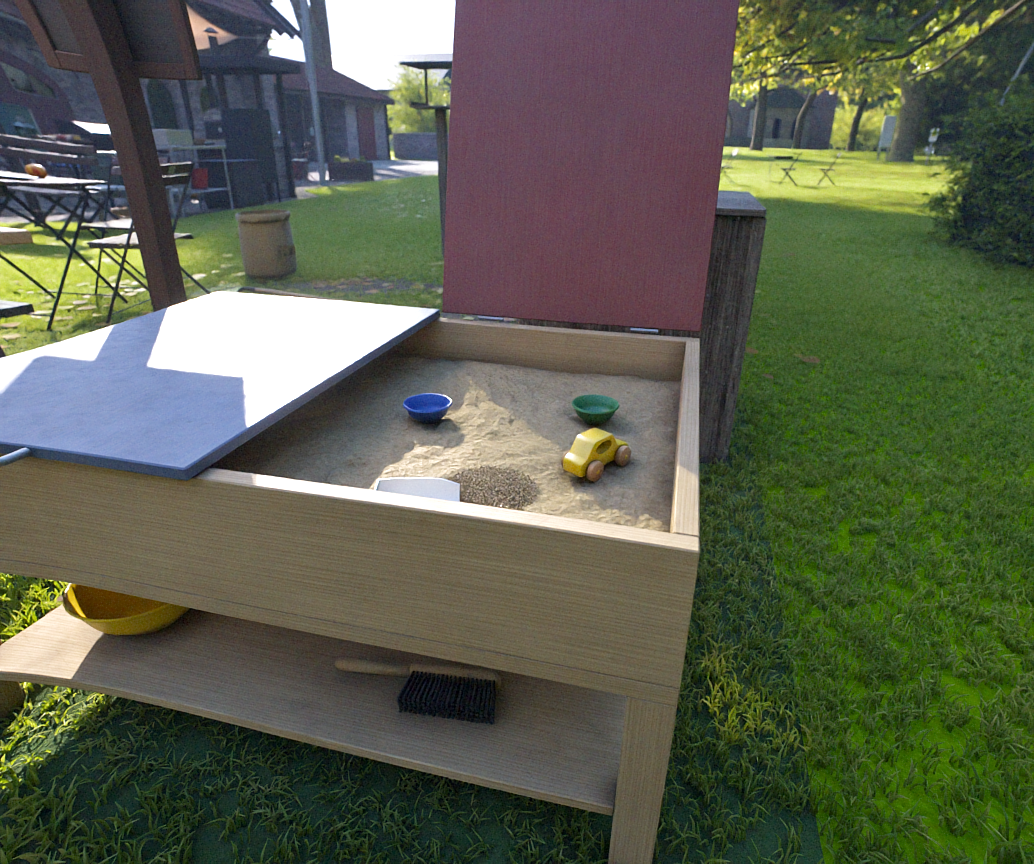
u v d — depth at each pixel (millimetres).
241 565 810
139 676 1036
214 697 1001
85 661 1065
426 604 763
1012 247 5482
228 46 19879
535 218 1385
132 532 835
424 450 1039
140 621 1056
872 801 981
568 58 1314
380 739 938
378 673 1027
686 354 1246
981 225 5819
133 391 965
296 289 4253
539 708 995
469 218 1418
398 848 913
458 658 787
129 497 809
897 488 1916
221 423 863
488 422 1167
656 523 847
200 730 1103
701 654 1293
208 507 782
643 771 791
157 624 1084
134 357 1112
